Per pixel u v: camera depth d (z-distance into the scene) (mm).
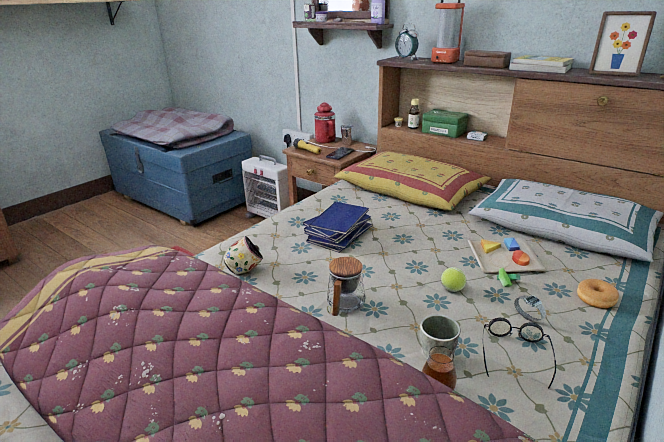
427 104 2074
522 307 1141
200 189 2562
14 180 2684
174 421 722
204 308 937
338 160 2112
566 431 821
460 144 1879
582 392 899
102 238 2558
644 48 1435
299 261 1362
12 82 2544
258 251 1334
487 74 1692
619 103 1475
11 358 907
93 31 2809
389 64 1931
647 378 1043
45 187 2831
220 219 2739
